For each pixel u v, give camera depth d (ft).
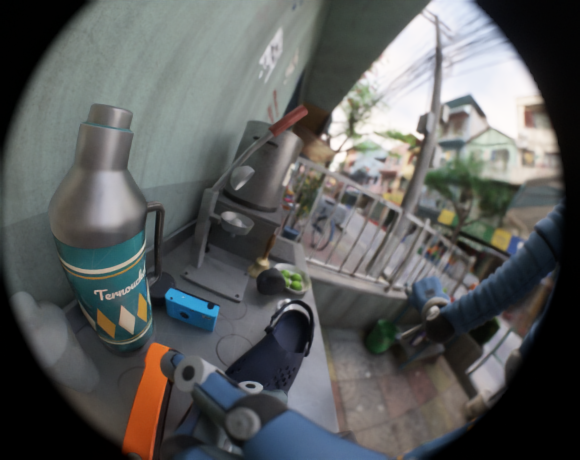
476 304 0.388
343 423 1.224
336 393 1.938
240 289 1.334
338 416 1.392
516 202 1.487
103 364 0.253
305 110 0.991
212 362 0.646
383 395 1.773
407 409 1.201
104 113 0.213
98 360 0.248
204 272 1.332
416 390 1.673
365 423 1.145
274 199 1.968
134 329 0.417
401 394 1.686
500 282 0.281
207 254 1.648
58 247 0.168
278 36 1.607
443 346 3.007
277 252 2.213
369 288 3.809
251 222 1.321
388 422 1.026
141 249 0.449
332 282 3.575
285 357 0.629
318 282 3.560
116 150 0.288
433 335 0.578
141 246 0.449
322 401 0.551
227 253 1.837
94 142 0.216
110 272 0.302
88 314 0.250
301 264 2.290
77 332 0.261
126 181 0.359
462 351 2.071
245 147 1.736
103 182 0.271
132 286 0.401
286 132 1.648
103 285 0.282
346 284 3.664
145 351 0.488
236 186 1.095
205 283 1.215
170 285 0.926
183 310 0.778
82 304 0.235
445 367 2.156
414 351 2.725
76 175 0.203
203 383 0.186
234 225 1.111
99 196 0.258
